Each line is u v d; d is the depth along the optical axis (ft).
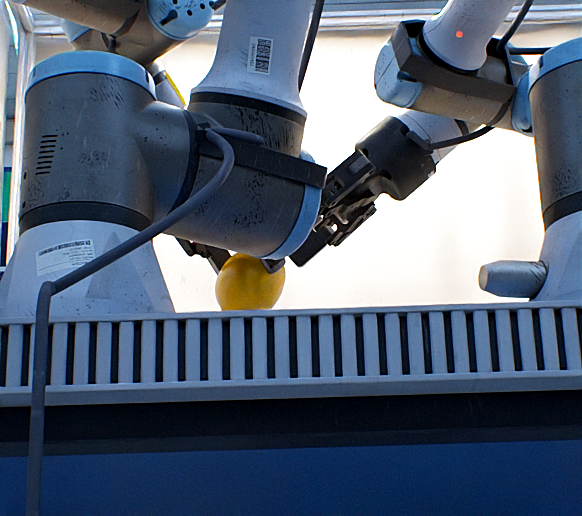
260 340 2.248
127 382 2.223
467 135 3.827
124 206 2.604
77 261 2.485
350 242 5.623
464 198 5.716
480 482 3.472
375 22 5.894
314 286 5.520
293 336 2.260
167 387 2.215
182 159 2.748
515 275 2.555
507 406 2.333
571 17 5.901
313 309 2.264
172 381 2.223
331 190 3.862
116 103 2.673
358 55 5.973
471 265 5.602
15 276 2.513
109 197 2.590
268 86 2.901
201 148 2.774
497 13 3.407
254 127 2.869
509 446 3.025
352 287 5.547
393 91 3.567
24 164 2.681
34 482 2.027
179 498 3.577
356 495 3.613
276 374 2.227
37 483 2.029
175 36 3.486
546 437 2.391
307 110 5.836
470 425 2.321
